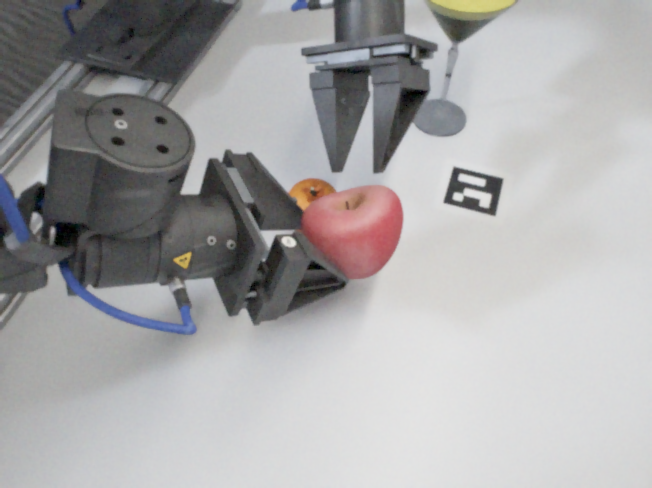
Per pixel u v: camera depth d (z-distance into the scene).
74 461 0.466
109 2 0.804
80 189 0.276
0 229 0.306
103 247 0.318
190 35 0.754
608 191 0.631
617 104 0.716
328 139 0.469
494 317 0.540
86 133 0.264
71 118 0.265
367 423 0.482
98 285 0.333
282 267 0.359
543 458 0.463
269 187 0.430
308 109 0.718
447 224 0.607
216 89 0.743
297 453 0.468
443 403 0.491
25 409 0.493
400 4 0.439
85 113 0.271
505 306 0.547
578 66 0.762
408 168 0.655
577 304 0.547
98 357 0.521
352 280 0.566
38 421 0.486
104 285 0.336
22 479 0.458
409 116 0.471
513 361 0.513
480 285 0.561
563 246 0.588
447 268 0.573
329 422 0.483
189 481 0.456
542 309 0.544
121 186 0.271
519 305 0.547
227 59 0.781
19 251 0.280
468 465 0.460
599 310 0.543
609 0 0.854
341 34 0.445
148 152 0.274
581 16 0.830
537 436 0.473
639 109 0.710
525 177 0.645
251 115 0.713
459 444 0.470
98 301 0.326
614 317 0.538
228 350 0.523
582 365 0.510
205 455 0.468
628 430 0.475
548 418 0.482
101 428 0.482
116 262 0.325
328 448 0.470
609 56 0.774
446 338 0.528
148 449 0.471
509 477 0.455
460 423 0.481
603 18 0.827
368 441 0.473
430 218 0.612
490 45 0.792
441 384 0.501
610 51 0.780
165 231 0.339
